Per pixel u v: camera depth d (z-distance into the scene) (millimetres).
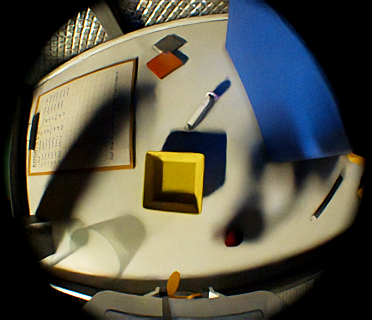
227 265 197
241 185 209
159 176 219
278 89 130
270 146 187
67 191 242
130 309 97
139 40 262
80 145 244
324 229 182
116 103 244
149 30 266
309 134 104
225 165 215
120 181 231
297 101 107
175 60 236
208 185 215
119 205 227
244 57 177
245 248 197
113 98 246
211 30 246
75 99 259
